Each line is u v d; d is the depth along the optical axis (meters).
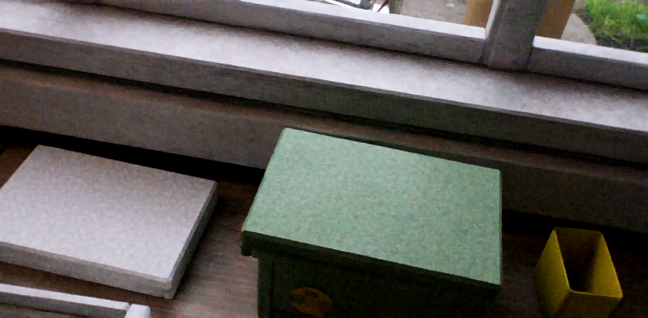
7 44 0.831
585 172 0.813
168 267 0.757
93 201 0.823
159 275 0.747
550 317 0.767
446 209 0.688
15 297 0.585
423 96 0.794
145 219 0.809
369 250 0.635
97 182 0.849
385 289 0.677
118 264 0.753
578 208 0.852
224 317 0.758
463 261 0.636
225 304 0.772
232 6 0.854
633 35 3.209
